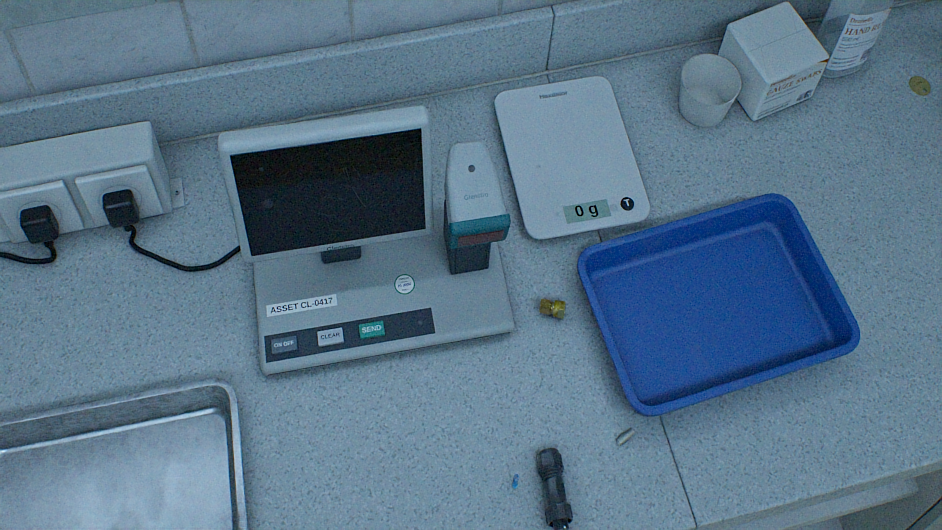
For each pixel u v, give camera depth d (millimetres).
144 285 1199
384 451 1107
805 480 1106
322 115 1328
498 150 1314
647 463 1110
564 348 1175
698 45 1413
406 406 1133
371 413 1128
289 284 1180
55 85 1211
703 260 1237
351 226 1087
